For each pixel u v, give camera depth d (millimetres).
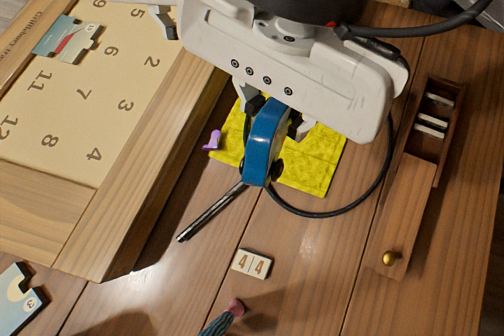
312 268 395
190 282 387
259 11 241
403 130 464
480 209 424
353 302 382
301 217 417
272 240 406
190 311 376
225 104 475
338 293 385
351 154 449
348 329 371
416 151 448
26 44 456
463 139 460
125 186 384
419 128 436
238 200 424
